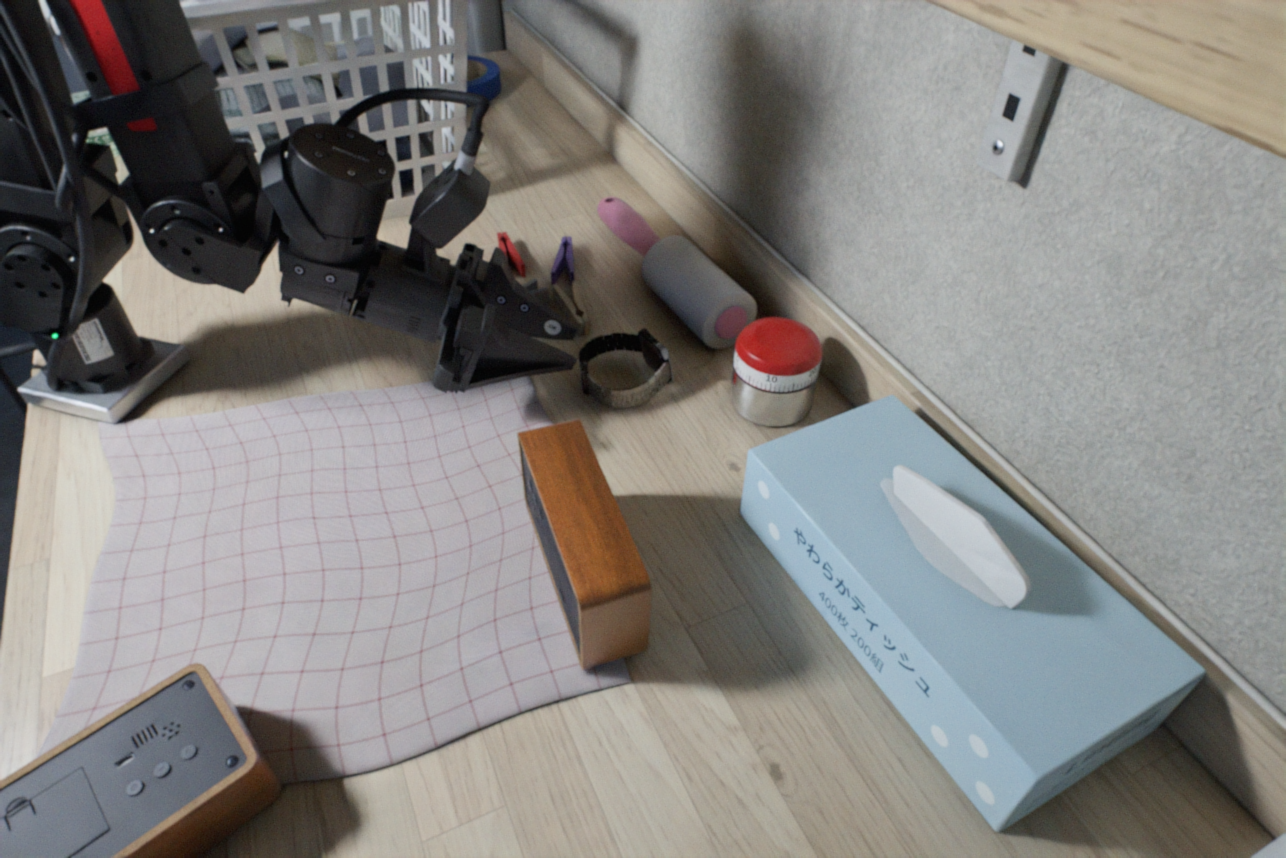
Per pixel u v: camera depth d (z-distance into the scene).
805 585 0.490
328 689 0.447
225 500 0.544
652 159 0.826
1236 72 0.090
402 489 0.554
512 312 0.620
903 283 0.552
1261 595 0.383
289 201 0.495
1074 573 0.436
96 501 0.544
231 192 0.523
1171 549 0.420
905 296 0.554
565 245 0.768
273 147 0.498
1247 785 0.400
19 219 0.512
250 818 0.395
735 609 0.488
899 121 0.512
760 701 0.446
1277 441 0.356
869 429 0.515
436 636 0.472
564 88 1.001
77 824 0.357
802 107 0.599
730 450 0.586
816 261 0.639
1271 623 0.382
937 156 0.491
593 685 0.450
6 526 1.619
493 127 0.978
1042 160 0.424
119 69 0.447
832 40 0.548
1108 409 0.431
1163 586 0.431
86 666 0.455
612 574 0.417
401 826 0.396
